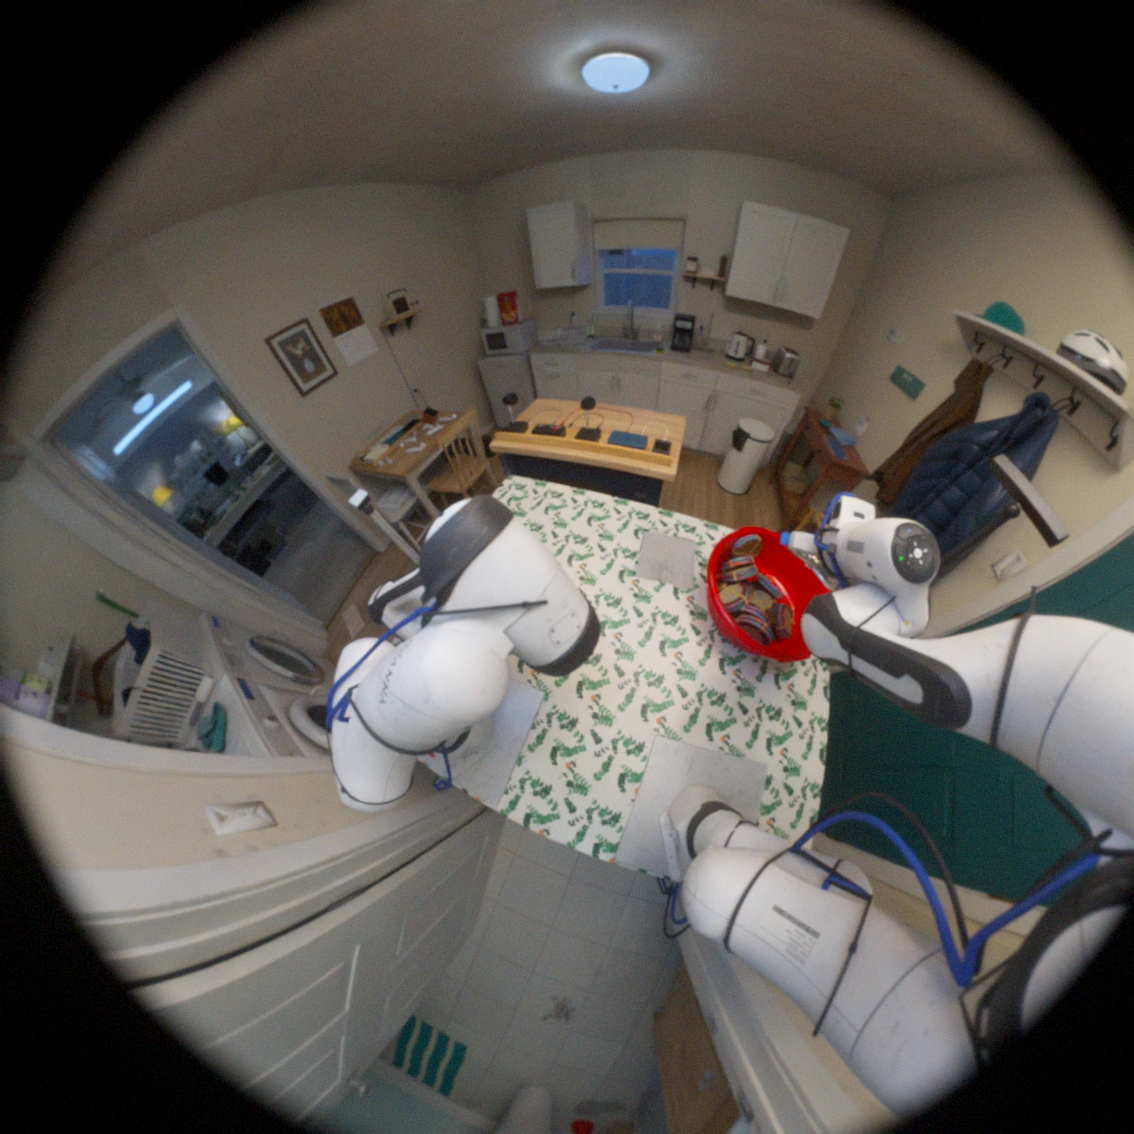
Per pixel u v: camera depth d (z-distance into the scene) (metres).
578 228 1.227
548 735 0.560
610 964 0.570
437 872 0.447
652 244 1.330
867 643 0.187
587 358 1.878
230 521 1.408
